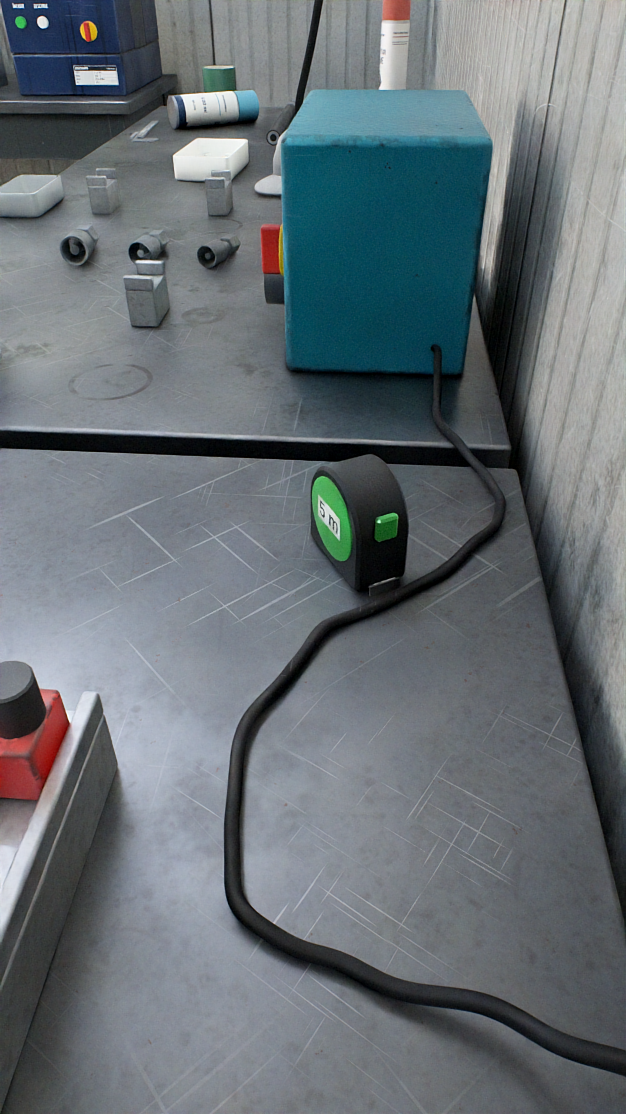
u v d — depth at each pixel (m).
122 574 0.483
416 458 0.617
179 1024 0.280
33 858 0.275
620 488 0.402
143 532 0.518
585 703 0.445
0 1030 0.254
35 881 0.277
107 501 0.547
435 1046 0.274
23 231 1.080
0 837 0.297
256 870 0.327
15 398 0.675
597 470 0.444
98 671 0.418
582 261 0.498
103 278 0.922
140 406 0.661
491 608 0.456
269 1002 0.286
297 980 0.292
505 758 0.371
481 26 1.104
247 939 0.304
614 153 0.441
